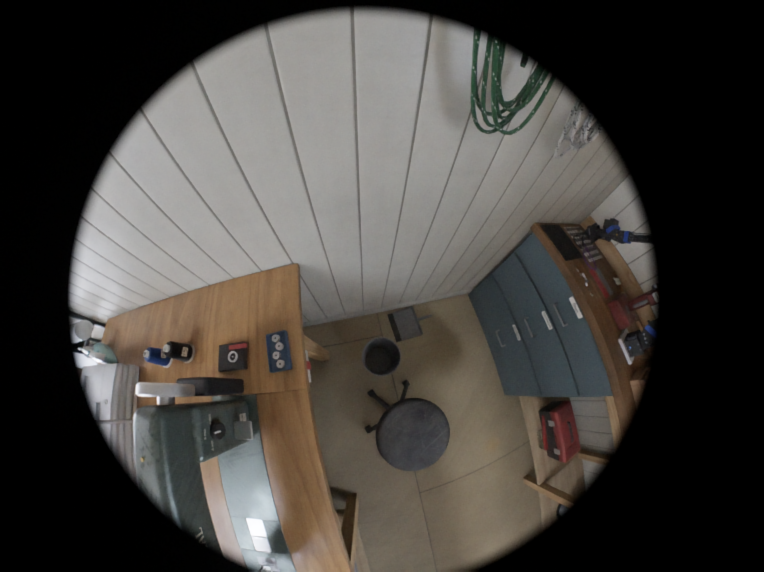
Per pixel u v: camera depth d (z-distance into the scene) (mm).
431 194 503
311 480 366
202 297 620
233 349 506
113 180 174
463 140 340
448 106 263
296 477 368
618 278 512
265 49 127
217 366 502
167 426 192
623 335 385
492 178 454
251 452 391
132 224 288
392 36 139
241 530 262
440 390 1166
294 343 544
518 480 788
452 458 943
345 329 1378
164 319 574
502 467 862
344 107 255
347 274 845
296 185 398
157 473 135
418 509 786
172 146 202
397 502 821
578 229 689
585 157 324
